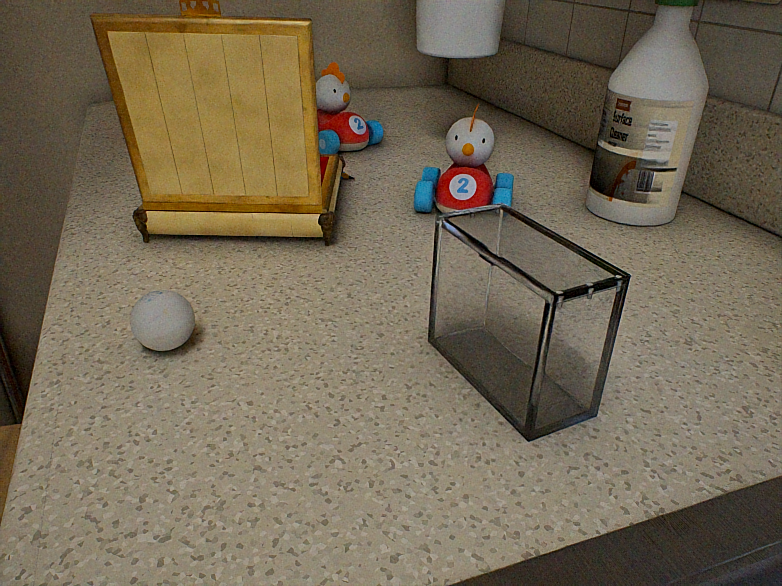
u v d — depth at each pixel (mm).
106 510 283
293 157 482
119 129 837
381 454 318
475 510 288
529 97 912
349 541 271
